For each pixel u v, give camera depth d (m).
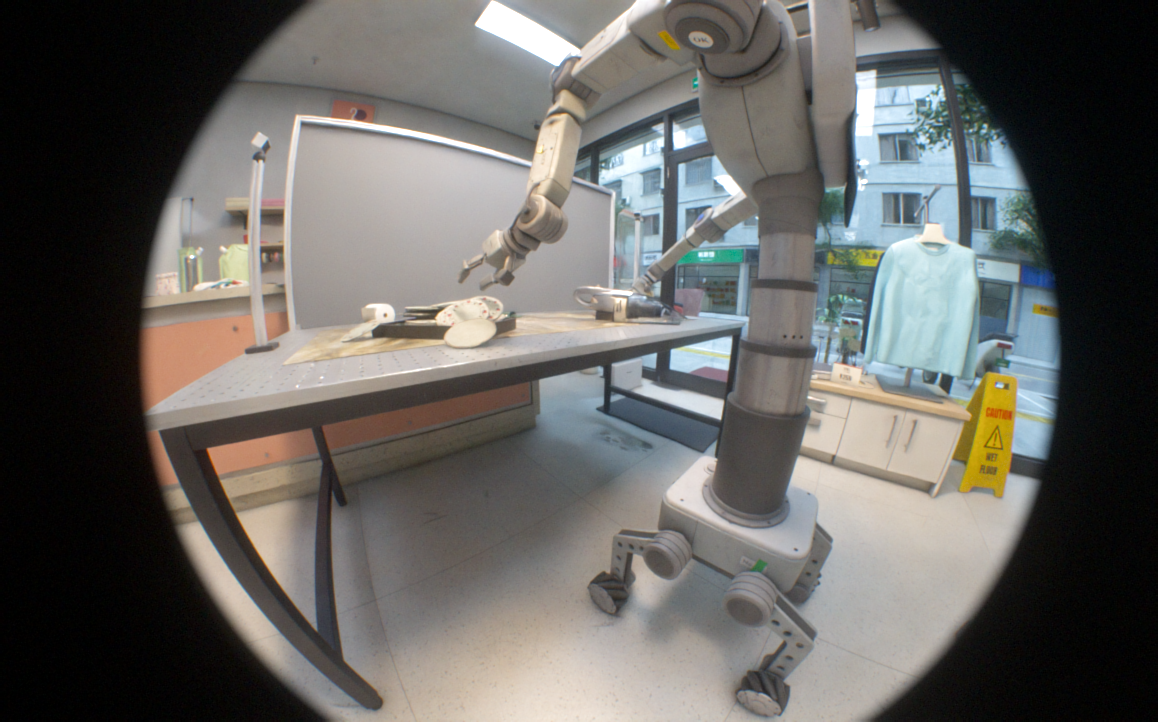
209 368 0.541
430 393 0.347
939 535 0.615
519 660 0.459
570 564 0.762
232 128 1.064
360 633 0.423
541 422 1.764
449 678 0.386
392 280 0.933
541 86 2.175
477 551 0.775
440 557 0.726
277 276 1.712
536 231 0.459
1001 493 0.637
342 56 1.252
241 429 0.184
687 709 0.350
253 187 0.313
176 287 0.490
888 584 0.523
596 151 2.843
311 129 0.591
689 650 0.487
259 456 0.686
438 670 0.398
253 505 0.662
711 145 0.361
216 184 1.123
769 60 0.231
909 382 1.045
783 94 0.246
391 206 0.869
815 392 1.227
